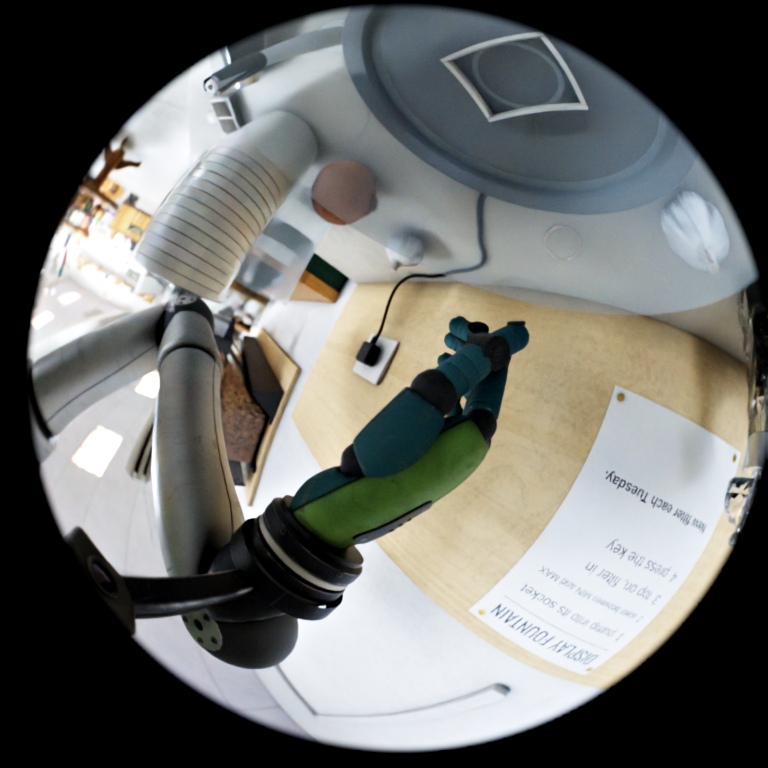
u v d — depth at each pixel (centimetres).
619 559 8.9
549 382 20.6
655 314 12.6
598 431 15.7
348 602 27.0
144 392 300.3
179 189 7.4
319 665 21.1
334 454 39.1
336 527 7.4
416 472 8.2
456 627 16.2
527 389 22.1
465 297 32.0
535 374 21.9
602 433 15.2
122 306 359.7
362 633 22.2
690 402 8.7
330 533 7.4
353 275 52.1
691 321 8.4
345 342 49.9
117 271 290.1
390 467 8.1
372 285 51.7
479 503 20.9
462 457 8.6
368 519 7.7
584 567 11.0
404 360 35.7
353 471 8.5
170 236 8.4
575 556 12.2
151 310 14.4
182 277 10.7
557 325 21.6
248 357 90.4
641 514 9.5
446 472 8.4
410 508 8.3
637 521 9.5
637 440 12.4
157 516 5.7
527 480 18.8
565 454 17.2
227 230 12.2
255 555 6.0
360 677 15.9
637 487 10.9
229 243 13.1
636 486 11.0
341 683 15.7
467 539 19.9
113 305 321.8
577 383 18.5
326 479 8.4
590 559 11.0
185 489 7.5
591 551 11.4
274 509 7.8
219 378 17.8
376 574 26.7
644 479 10.6
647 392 12.9
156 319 15.1
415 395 8.9
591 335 18.6
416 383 9.3
